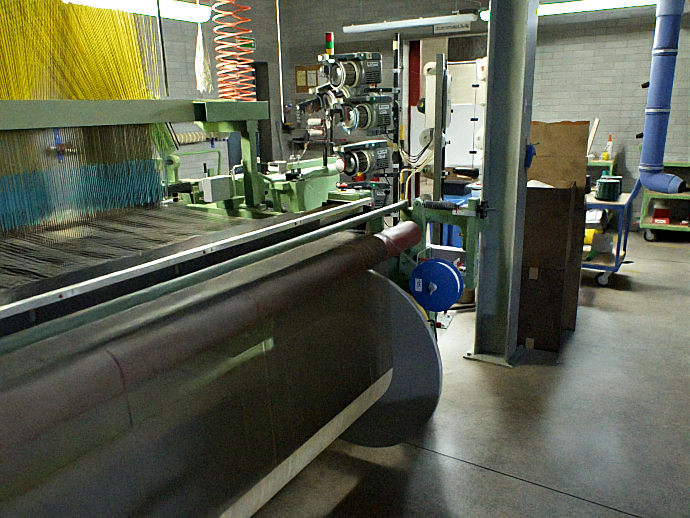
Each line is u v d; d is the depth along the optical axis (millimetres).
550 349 3424
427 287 2163
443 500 2167
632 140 6322
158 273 1577
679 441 2507
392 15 7461
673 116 6064
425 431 2625
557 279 3305
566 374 3143
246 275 1649
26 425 985
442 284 2126
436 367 2109
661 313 4006
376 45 7679
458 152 7125
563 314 3620
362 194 2633
